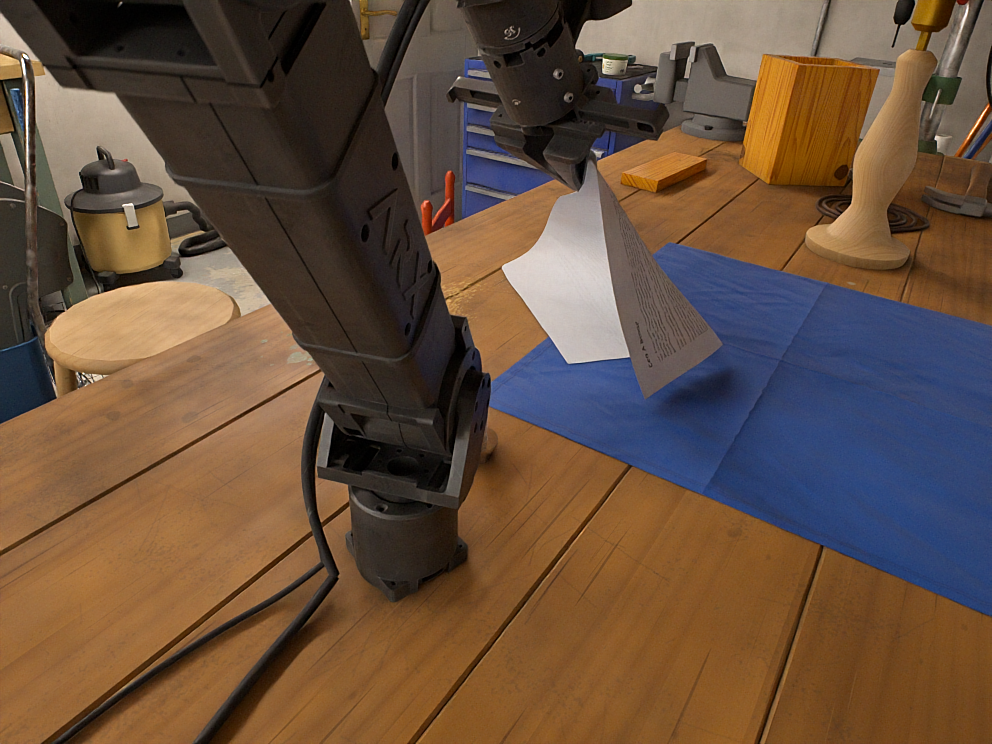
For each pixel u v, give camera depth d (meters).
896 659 0.351
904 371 0.611
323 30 0.163
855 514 0.445
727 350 0.628
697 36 2.518
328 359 0.283
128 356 1.094
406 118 2.777
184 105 0.159
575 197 0.583
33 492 0.428
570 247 0.708
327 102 0.171
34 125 1.350
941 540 0.427
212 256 2.994
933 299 0.755
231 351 0.588
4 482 0.434
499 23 0.379
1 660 0.326
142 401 0.518
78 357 1.085
